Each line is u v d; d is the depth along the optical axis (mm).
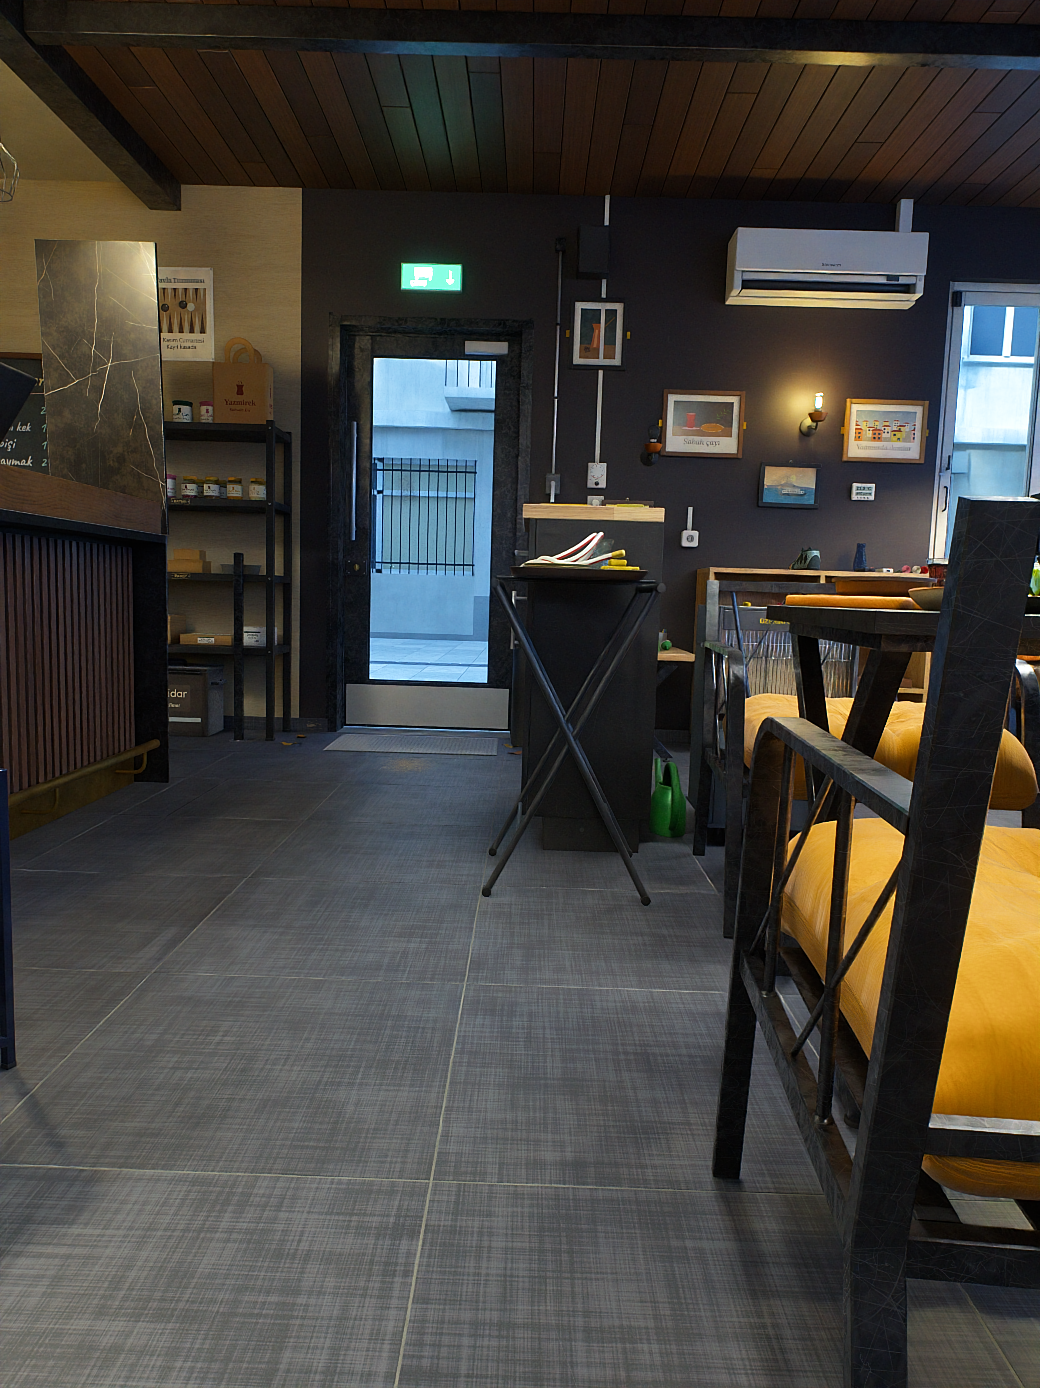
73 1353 900
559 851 2719
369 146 4104
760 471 4652
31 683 2714
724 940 2048
